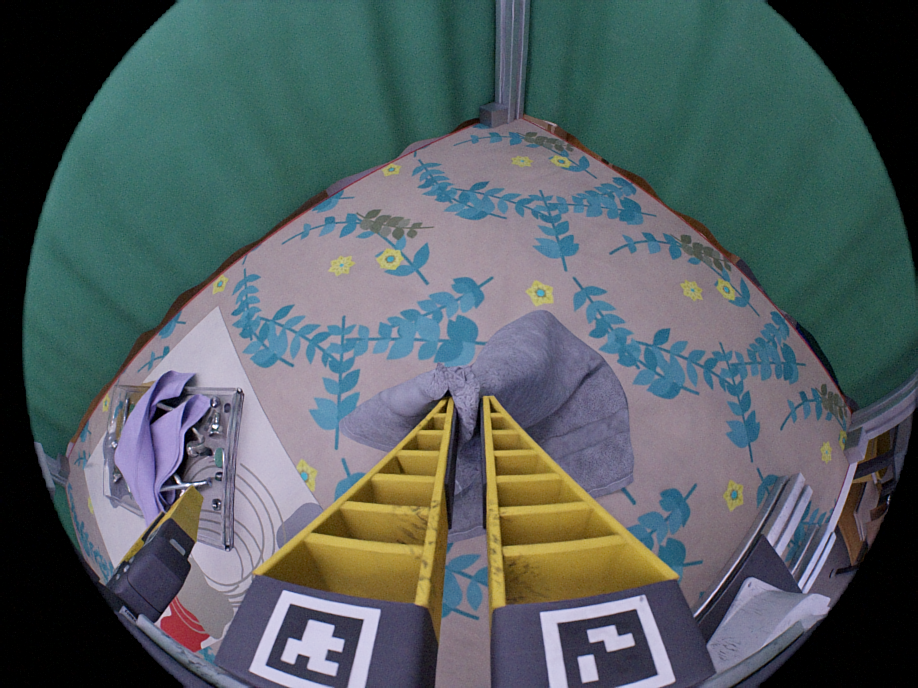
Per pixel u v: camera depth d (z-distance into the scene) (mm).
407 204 440
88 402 311
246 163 337
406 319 360
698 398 309
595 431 290
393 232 417
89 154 138
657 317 353
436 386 120
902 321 144
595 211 427
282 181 399
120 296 292
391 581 57
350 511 64
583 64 386
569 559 54
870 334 220
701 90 270
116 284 278
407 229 418
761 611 137
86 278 229
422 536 66
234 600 222
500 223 417
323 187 463
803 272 290
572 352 296
